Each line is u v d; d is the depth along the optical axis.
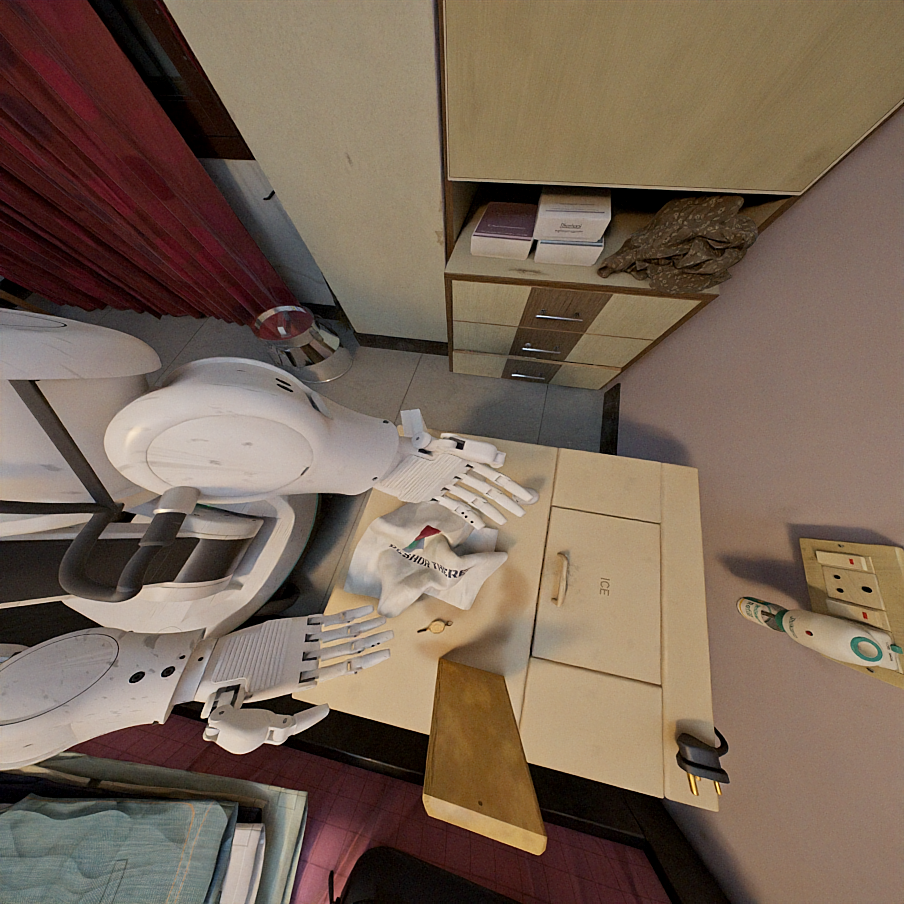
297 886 0.323
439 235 0.684
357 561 0.399
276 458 0.116
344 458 0.138
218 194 0.723
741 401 0.521
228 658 0.249
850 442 0.355
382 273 0.834
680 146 0.459
